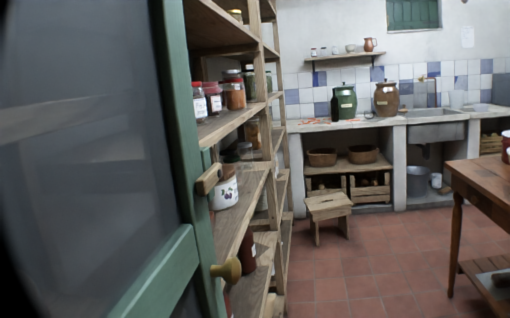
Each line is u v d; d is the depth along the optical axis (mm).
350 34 2789
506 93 2523
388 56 2814
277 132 2088
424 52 2794
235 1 1660
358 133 2957
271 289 1584
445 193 2665
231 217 832
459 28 2740
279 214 1611
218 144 1636
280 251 1465
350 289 1689
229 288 1045
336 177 2965
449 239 2063
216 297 314
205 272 291
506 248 1841
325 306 1574
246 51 1273
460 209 1400
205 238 300
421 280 1685
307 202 2249
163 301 203
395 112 2554
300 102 2911
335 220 2539
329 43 2811
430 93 2853
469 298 1475
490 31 2731
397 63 2822
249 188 1047
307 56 2839
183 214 273
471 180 1178
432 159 2980
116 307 162
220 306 323
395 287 1658
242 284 1064
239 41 1175
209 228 314
